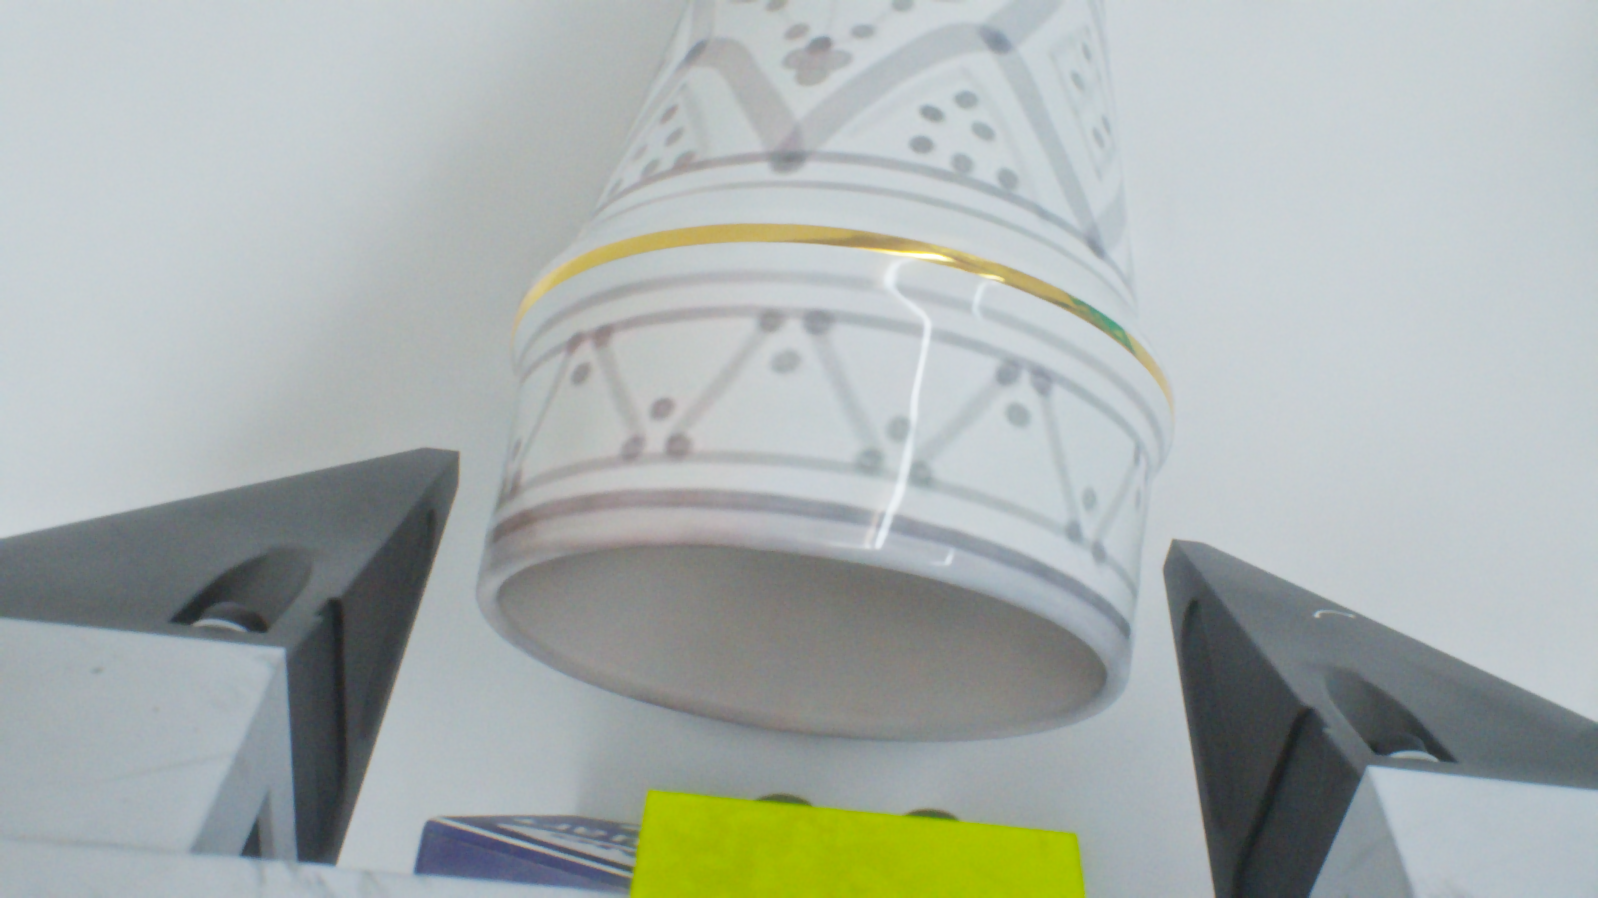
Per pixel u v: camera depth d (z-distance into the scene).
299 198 0.250
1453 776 0.129
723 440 0.155
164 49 0.256
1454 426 0.243
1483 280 0.250
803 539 0.151
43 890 0.097
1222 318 0.247
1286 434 0.242
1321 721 0.141
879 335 0.160
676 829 0.097
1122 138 0.255
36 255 0.246
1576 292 0.250
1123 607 0.172
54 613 0.123
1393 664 0.158
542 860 0.155
